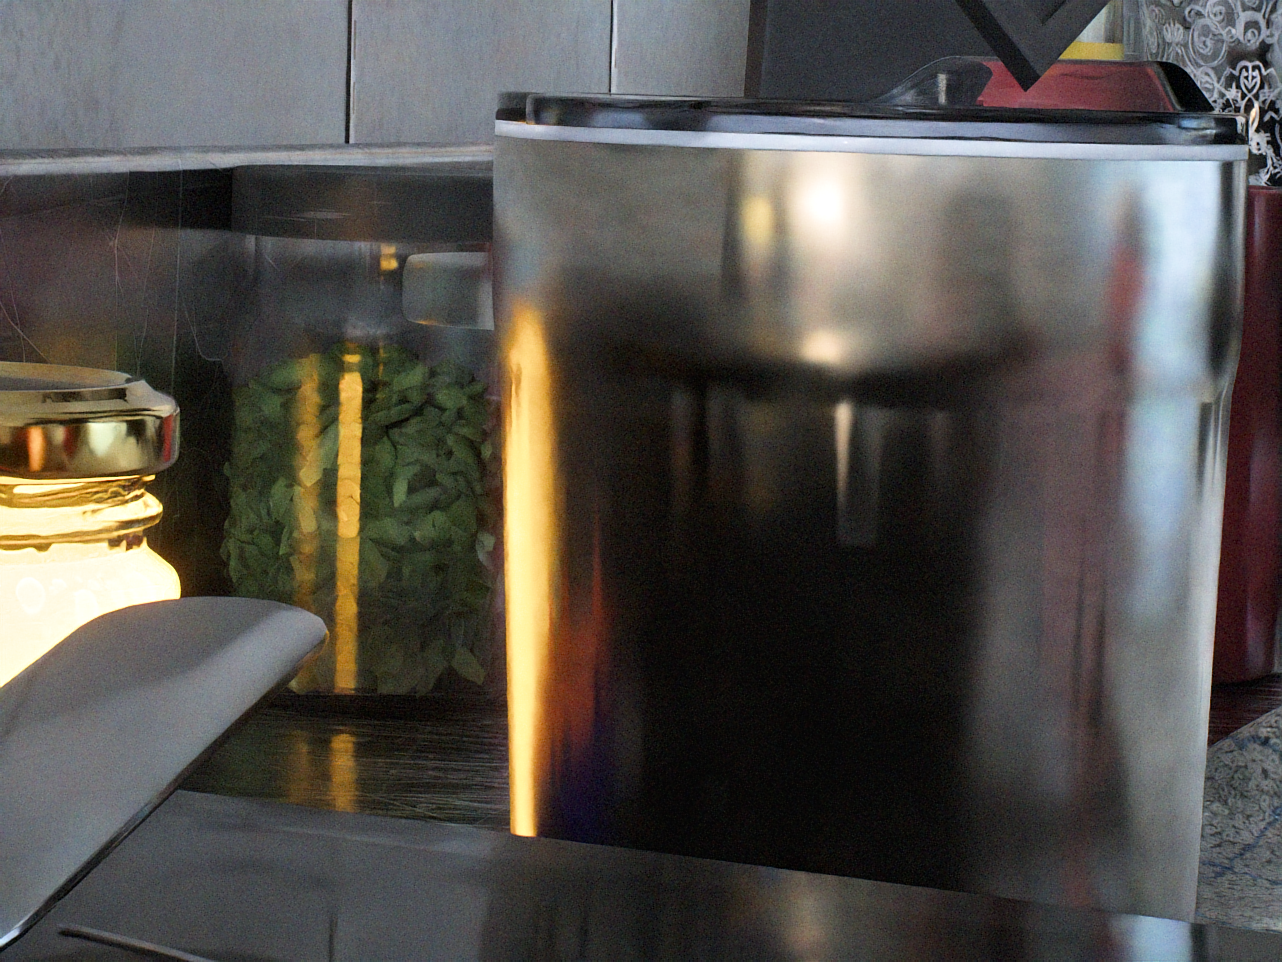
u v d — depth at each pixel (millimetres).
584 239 365
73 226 702
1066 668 356
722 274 354
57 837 247
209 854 277
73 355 704
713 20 1160
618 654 364
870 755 353
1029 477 353
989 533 352
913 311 349
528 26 999
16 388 516
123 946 248
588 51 1047
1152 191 358
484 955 248
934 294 349
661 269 357
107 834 247
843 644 352
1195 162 363
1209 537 373
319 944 250
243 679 282
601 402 364
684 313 356
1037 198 351
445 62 941
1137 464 360
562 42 1026
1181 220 361
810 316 351
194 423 756
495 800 653
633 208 360
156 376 739
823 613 353
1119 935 260
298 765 680
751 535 354
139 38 772
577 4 1037
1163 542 363
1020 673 354
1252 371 806
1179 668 368
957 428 351
